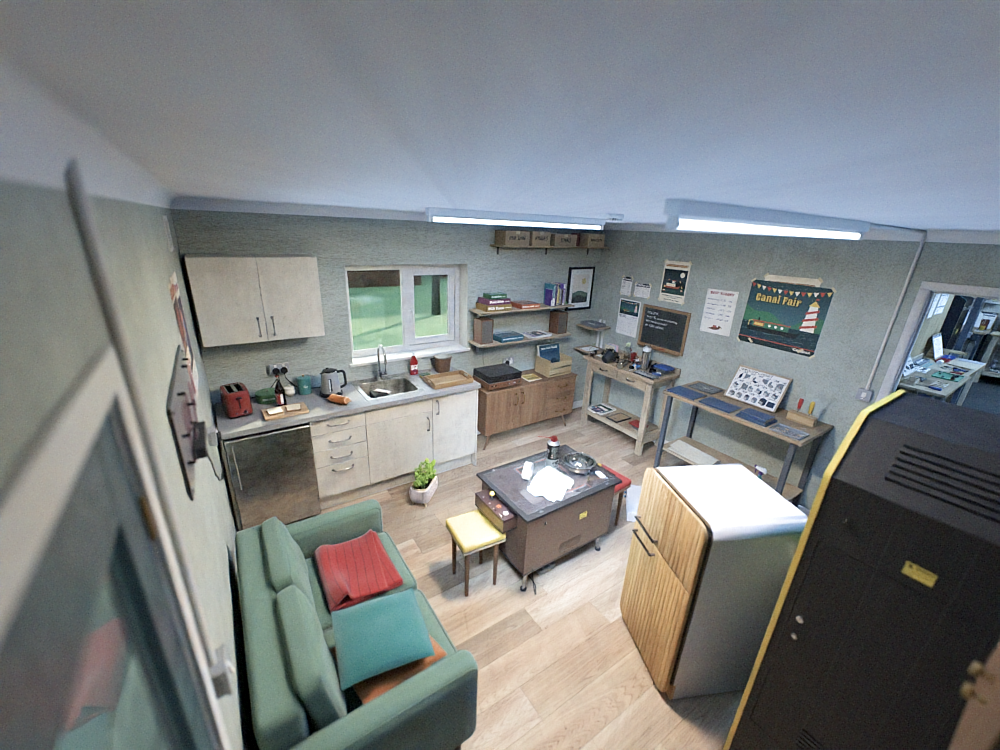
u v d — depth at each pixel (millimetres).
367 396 3499
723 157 538
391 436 3579
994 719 585
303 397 3431
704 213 1255
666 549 2101
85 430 487
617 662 2357
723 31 209
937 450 1284
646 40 222
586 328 5155
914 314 2860
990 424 1410
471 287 4225
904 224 2075
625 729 2040
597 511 2958
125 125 501
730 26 203
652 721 2079
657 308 4528
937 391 4259
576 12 197
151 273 1359
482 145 528
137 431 724
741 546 1851
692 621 1981
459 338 4523
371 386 3821
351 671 1643
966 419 1442
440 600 2698
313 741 1435
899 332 2949
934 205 1047
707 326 4111
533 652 2392
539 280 4685
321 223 3289
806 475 3522
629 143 479
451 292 4319
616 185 911
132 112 434
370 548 2477
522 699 2151
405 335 4168
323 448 3270
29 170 505
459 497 3728
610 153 544
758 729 1791
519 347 4828
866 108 318
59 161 595
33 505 343
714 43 222
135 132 543
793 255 3409
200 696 885
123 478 653
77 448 454
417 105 363
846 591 1432
